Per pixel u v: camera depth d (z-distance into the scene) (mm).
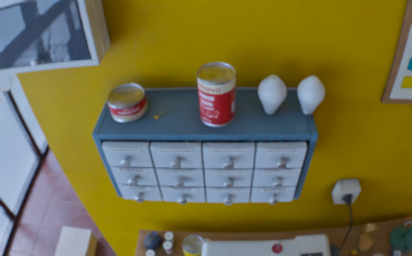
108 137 638
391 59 638
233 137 618
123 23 629
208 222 1171
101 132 638
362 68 666
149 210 1136
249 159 632
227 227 1194
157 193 735
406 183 975
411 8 527
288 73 696
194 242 992
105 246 1865
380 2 545
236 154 624
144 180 702
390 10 553
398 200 1055
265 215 1120
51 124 852
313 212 1102
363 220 1156
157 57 686
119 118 653
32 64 577
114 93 672
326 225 1176
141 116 667
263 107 671
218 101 589
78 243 1733
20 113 2134
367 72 672
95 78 732
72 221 2005
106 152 643
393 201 1059
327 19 593
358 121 781
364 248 1003
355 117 772
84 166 978
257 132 616
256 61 680
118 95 667
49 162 2435
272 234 1105
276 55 666
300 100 628
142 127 643
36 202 2121
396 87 676
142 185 719
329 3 567
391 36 597
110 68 711
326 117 778
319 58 661
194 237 1008
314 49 646
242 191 706
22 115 2164
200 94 601
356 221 1160
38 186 2240
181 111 674
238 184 692
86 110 806
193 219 1161
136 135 629
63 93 768
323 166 914
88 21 536
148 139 635
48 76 731
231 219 1148
